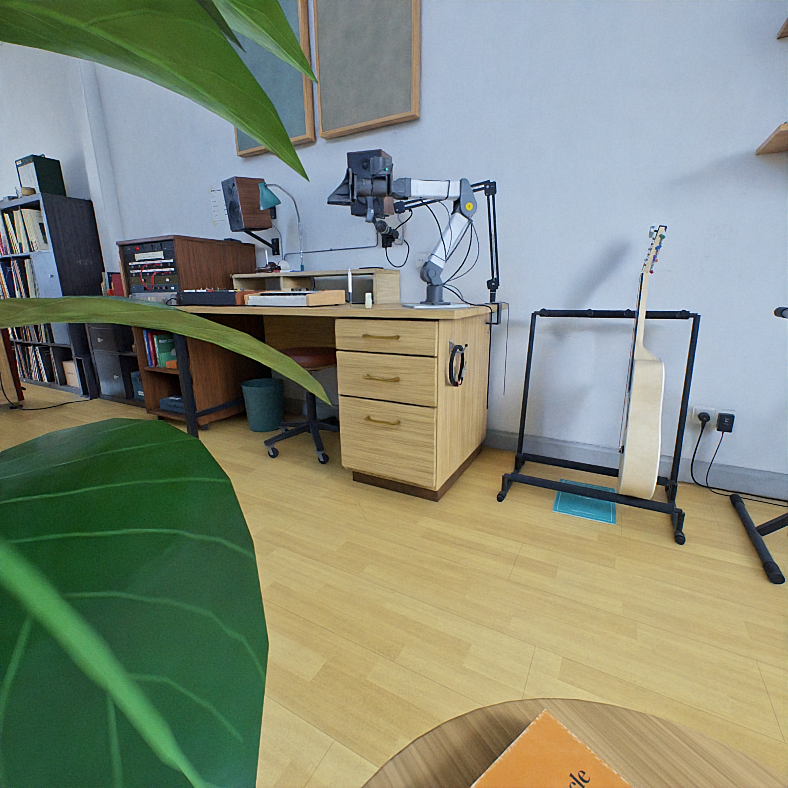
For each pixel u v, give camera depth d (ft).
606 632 3.192
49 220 9.819
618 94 5.072
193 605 0.347
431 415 4.697
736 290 4.943
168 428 0.501
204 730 0.295
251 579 0.379
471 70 5.814
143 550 0.367
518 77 5.552
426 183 4.673
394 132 6.558
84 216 10.435
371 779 0.856
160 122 9.084
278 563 4.052
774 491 5.163
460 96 5.961
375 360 4.903
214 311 6.023
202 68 0.407
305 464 6.357
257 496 5.383
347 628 3.262
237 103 0.435
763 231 4.710
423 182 4.661
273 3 0.627
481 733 0.940
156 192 9.673
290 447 7.056
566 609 3.425
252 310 5.637
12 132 12.216
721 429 5.138
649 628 3.224
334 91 6.674
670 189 5.033
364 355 4.965
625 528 4.562
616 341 5.689
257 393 7.587
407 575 3.858
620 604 3.471
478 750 0.906
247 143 7.776
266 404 7.694
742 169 4.679
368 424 5.172
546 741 0.856
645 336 5.508
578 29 5.121
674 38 4.711
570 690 2.736
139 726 0.280
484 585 3.714
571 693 2.716
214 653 0.329
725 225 4.859
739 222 4.793
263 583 3.777
